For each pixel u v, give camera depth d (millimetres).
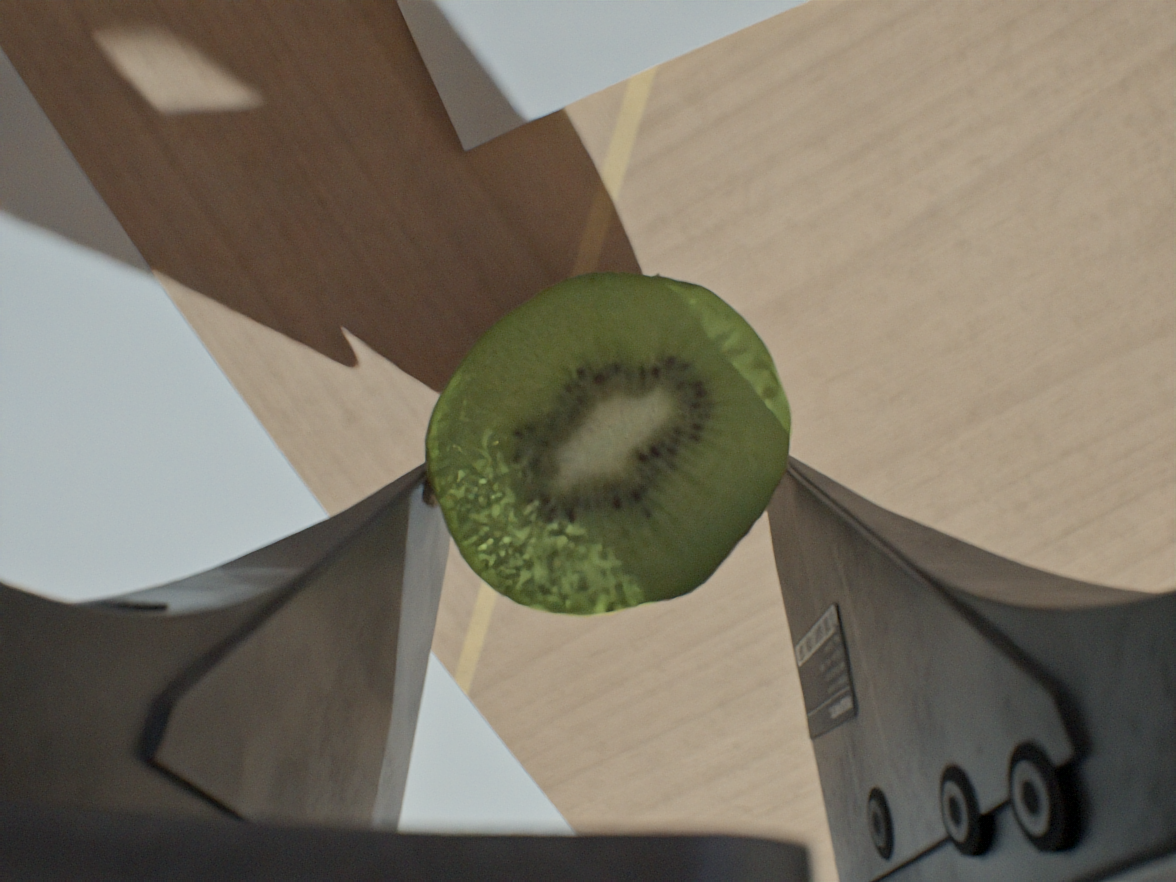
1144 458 166
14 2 135
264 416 162
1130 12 136
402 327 156
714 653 181
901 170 146
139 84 140
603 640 179
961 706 70
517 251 151
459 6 135
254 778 70
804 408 162
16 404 159
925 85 141
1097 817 51
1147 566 174
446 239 150
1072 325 156
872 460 165
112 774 51
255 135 144
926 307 155
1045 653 58
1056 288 154
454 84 139
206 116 142
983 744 66
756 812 196
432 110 143
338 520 103
